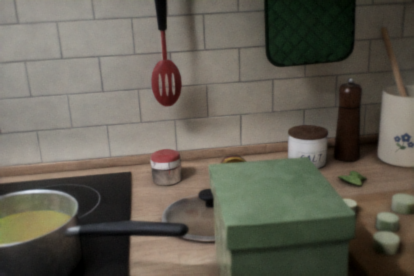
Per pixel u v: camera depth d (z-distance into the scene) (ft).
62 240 2.150
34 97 3.344
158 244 2.520
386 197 2.773
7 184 3.295
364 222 2.514
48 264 2.113
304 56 3.292
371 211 2.623
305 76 3.569
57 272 2.158
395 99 3.231
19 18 3.161
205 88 3.489
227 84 3.502
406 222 2.496
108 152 3.545
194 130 3.582
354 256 2.226
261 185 1.987
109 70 3.352
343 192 3.007
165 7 3.063
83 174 3.459
